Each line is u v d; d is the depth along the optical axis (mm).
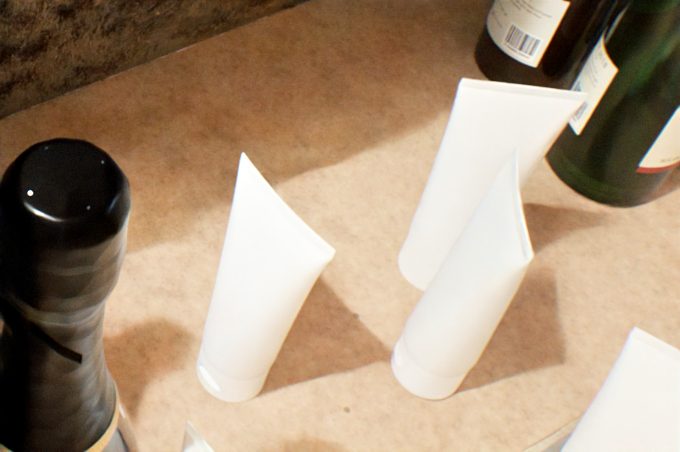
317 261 488
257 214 511
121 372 606
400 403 599
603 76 654
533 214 692
